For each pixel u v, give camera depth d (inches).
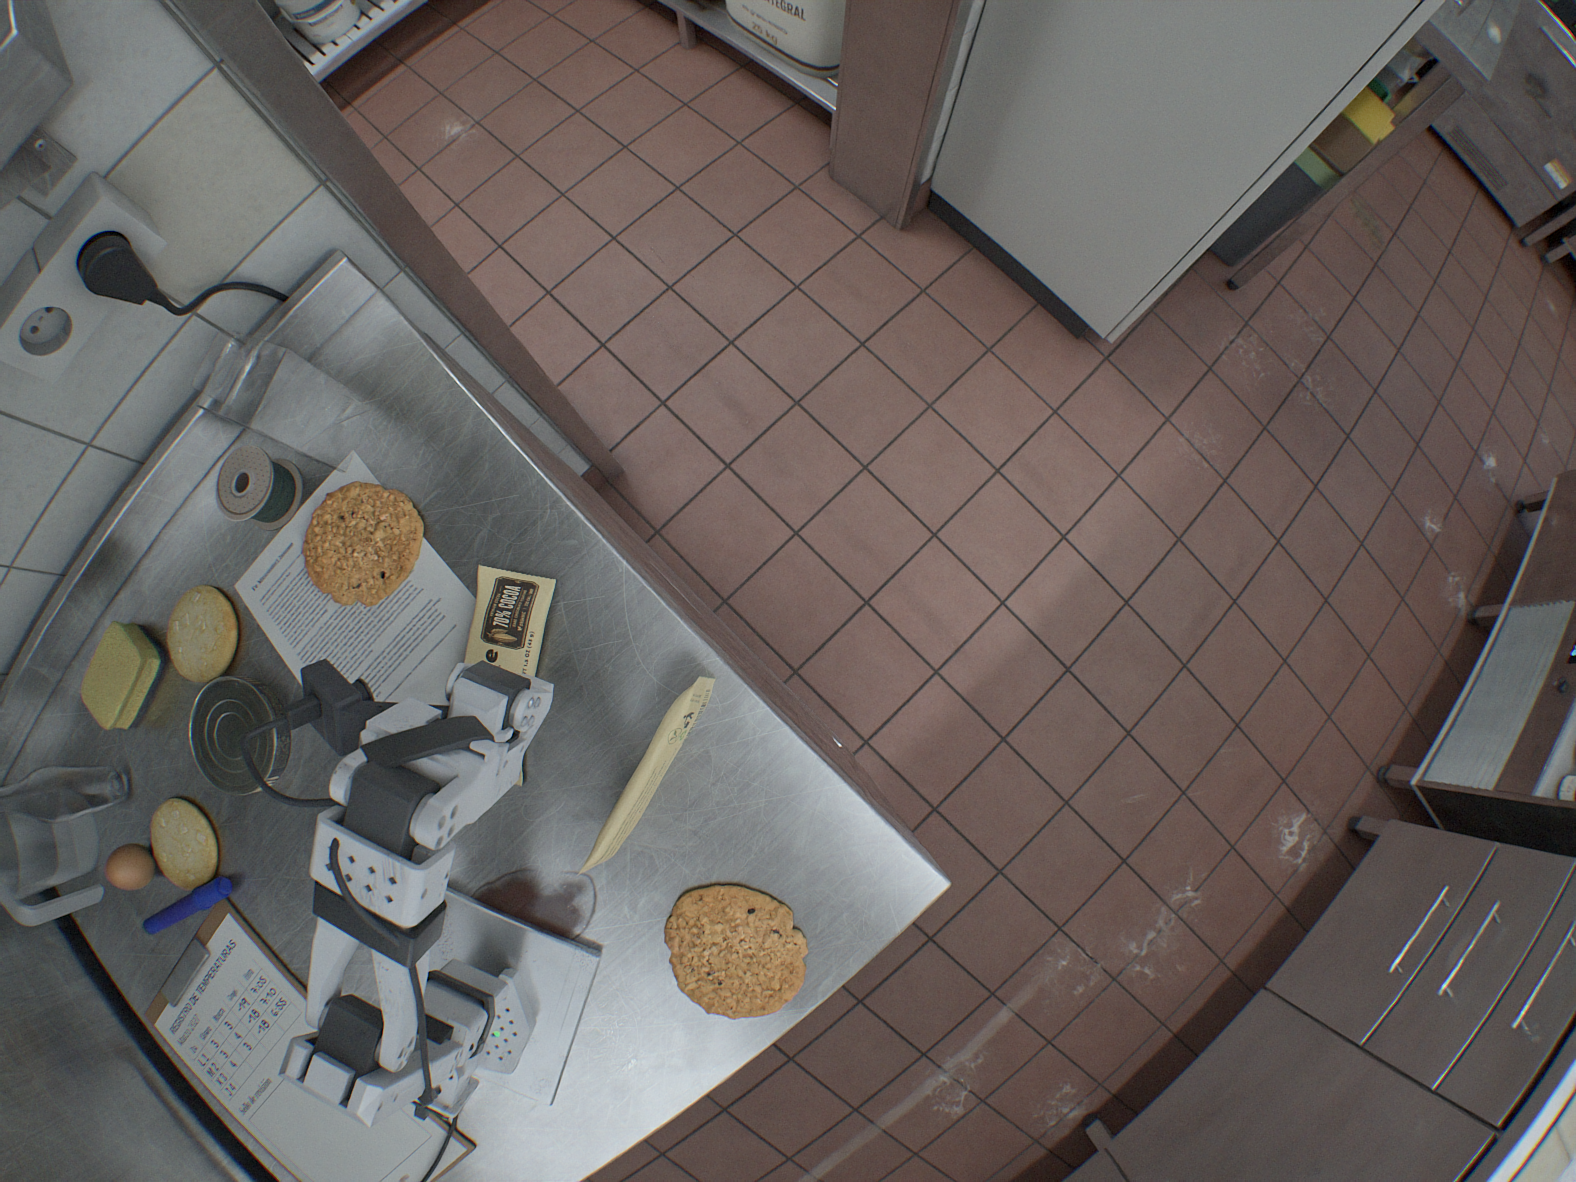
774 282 59.82
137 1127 14.66
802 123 62.32
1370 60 21.58
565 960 18.78
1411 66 50.98
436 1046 13.03
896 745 54.63
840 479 57.46
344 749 12.03
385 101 63.44
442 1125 18.04
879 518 57.03
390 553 20.36
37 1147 10.18
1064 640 55.73
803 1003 19.01
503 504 21.00
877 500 57.23
